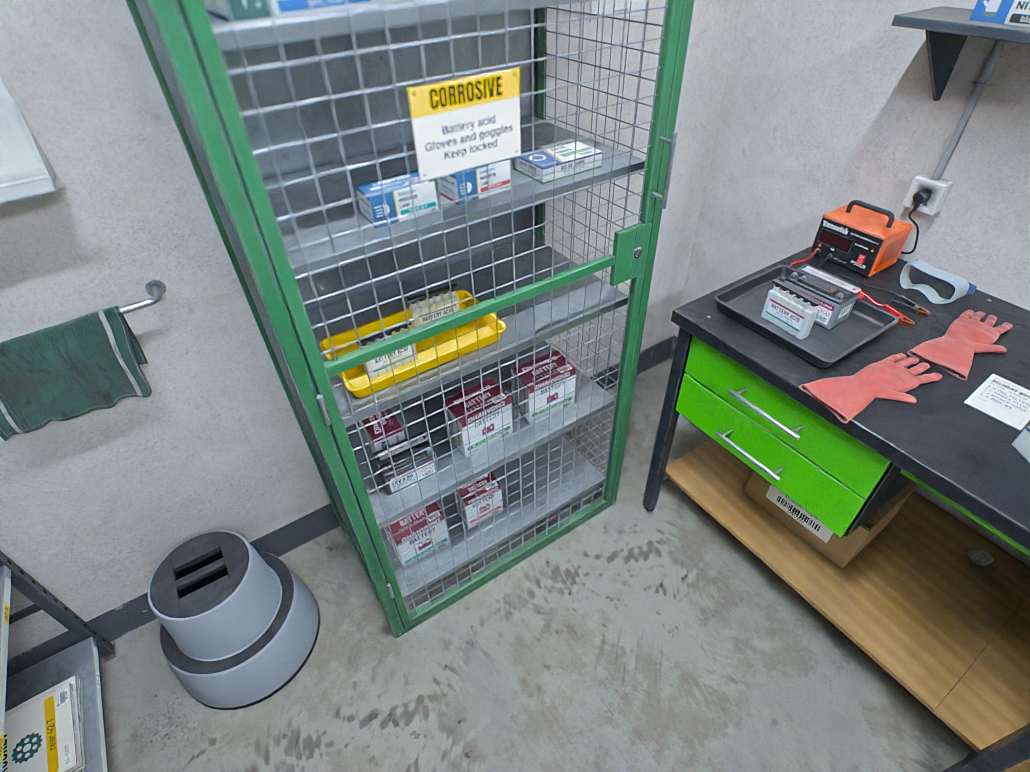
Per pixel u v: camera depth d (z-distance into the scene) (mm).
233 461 1591
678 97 1112
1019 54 1218
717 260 2187
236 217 774
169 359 1326
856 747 1420
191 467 1524
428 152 882
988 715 1317
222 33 684
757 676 1563
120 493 1446
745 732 1458
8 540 1344
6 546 1349
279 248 830
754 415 1377
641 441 2263
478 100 881
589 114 1620
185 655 1466
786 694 1524
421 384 1215
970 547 1661
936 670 1400
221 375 1425
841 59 1531
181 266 1228
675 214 2094
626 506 2023
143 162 1083
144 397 1343
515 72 889
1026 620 1486
